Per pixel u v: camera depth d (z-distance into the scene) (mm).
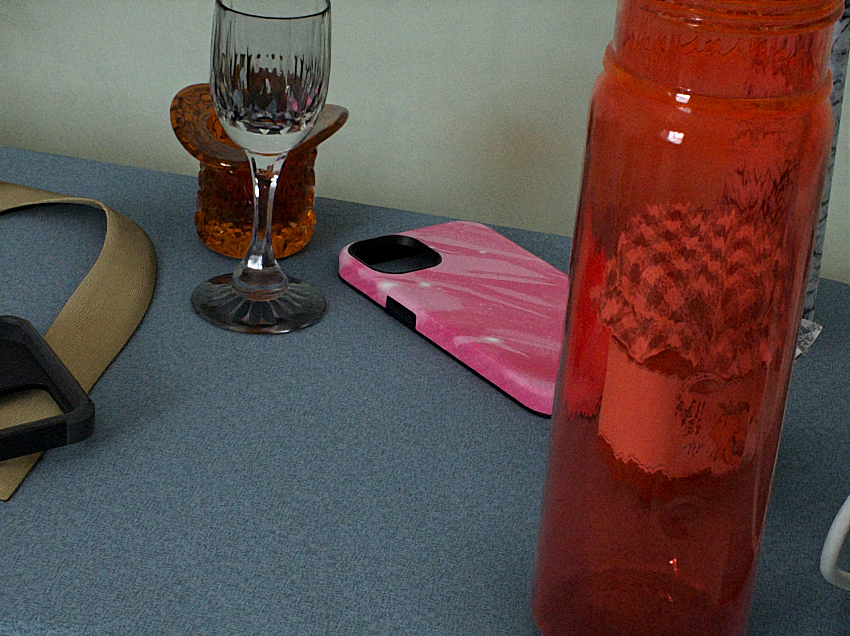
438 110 1114
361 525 722
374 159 1134
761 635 681
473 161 1121
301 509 729
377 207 970
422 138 1122
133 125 1157
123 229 897
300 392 805
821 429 810
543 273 891
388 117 1122
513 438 785
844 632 688
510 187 1123
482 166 1122
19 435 729
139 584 680
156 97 1147
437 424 790
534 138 1109
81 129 1165
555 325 847
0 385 769
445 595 688
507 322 846
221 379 809
